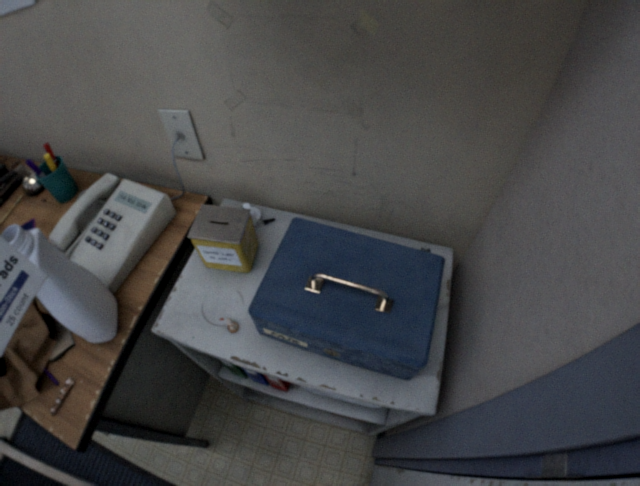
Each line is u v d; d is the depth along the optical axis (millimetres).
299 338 458
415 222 609
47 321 503
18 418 986
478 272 527
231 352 498
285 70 435
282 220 653
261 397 1056
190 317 531
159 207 604
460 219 569
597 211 226
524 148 415
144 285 565
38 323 445
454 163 480
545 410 212
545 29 288
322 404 755
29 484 832
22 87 579
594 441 147
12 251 216
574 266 249
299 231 523
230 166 627
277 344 507
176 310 538
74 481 782
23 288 217
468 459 344
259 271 585
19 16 420
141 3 385
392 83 409
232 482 947
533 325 299
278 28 385
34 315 437
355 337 421
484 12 301
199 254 553
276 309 445
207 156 621
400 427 786
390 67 392
